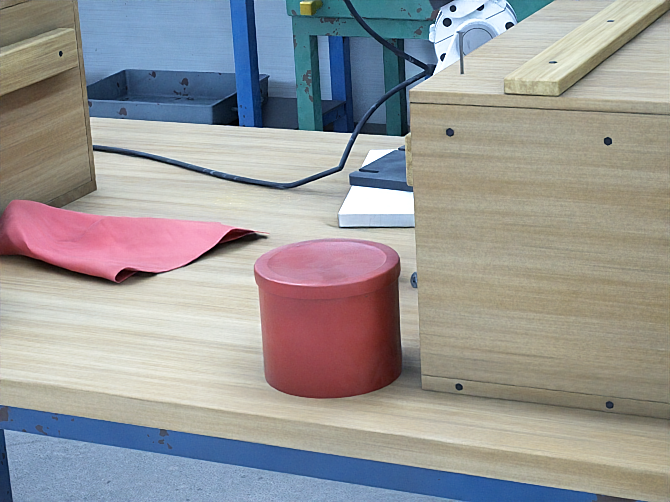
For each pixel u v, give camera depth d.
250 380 1.315
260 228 1.681
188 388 1.307
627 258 1.179
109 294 1.521
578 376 1.222
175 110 4.037
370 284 1.254
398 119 4.105
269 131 2.045
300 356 1.268
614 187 1.167
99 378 1.336
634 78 1.202
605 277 1.190
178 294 1.511
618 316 1.195
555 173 1.181
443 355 1.262
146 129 2.088
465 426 1.213
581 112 1.160
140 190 1.833
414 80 1.772
